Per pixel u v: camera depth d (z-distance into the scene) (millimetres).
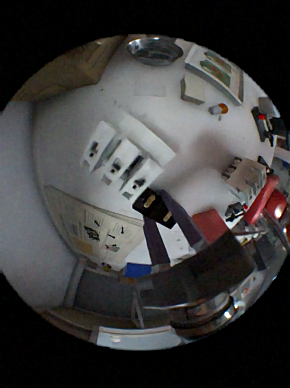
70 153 148
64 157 152
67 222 275
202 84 52
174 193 187
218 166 146
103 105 103
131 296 499
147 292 64
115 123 76
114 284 577
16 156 80
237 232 352
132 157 74
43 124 100
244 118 69
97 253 416
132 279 507
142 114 113
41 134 114
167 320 217
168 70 56
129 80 75
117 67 54
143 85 82
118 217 228
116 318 240
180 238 282
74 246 423
